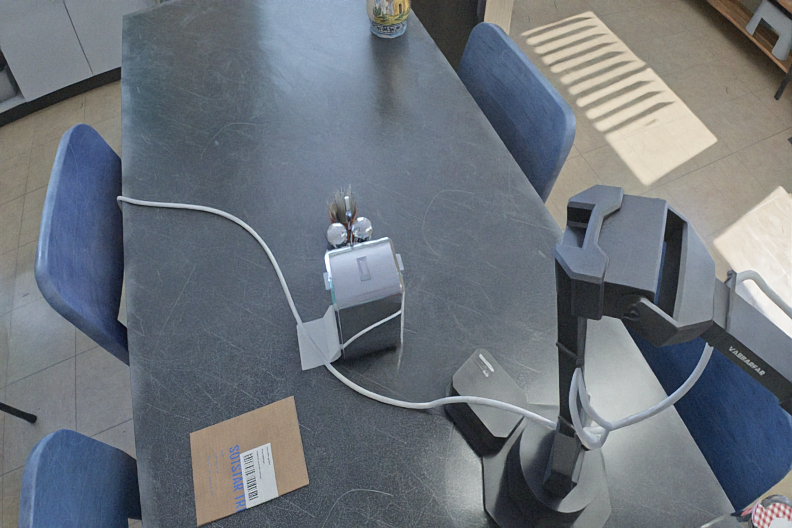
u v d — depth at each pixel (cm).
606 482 68.9
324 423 73.3
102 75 235.7
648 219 36.0
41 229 81.8
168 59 122.7
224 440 70.9
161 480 67.6
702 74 264.4
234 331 81.0
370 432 72.8
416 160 104.5
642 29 286.3
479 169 103.7
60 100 232.1
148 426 71.7
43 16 196.0
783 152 232.0
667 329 32.6
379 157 104.6
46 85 216.7
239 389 75.6
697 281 34.2
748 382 73.0
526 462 62.9
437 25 155.5
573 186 209.2
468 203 98.4
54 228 82.9
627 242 35.3
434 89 118.1
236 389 75.6
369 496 68.0
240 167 101.6
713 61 273.4
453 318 83.9
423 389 76.8
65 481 63.3
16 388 150.2
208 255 89.2
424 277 88.3
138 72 119.7
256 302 84.2
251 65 121.4
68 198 90.0
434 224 95.1
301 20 133.4
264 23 132.3
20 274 174.9
